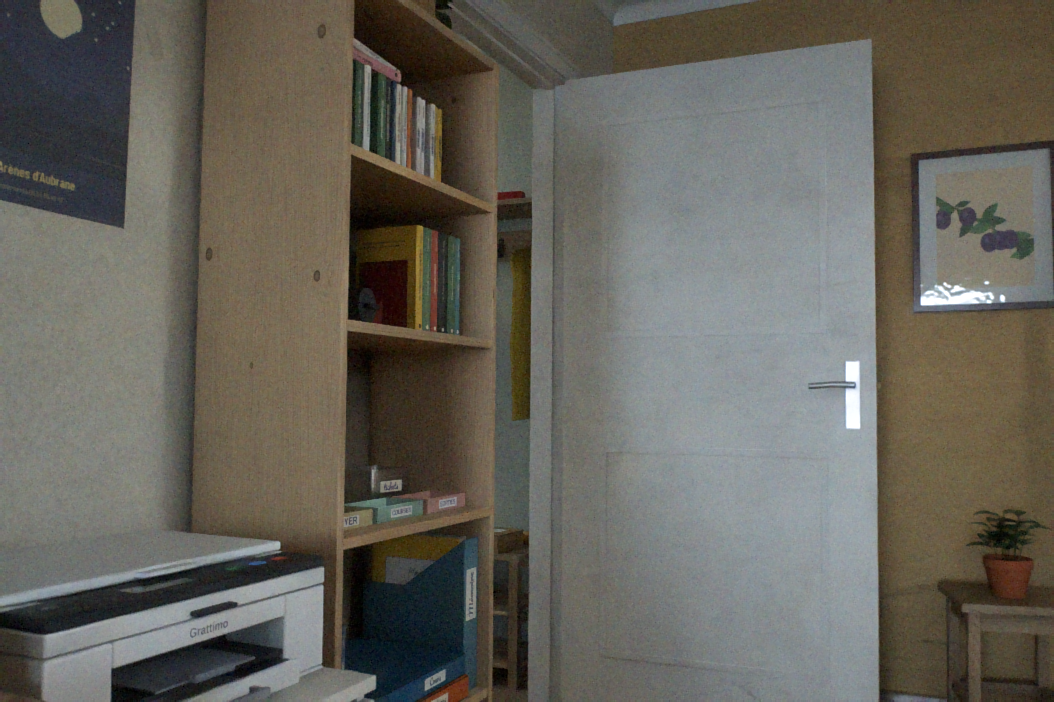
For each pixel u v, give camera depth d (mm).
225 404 1503
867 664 2561
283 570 1127
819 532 2630
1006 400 2864
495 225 1892
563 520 2938
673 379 2821
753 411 2721
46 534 1291
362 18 1648
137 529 1436
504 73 3686
